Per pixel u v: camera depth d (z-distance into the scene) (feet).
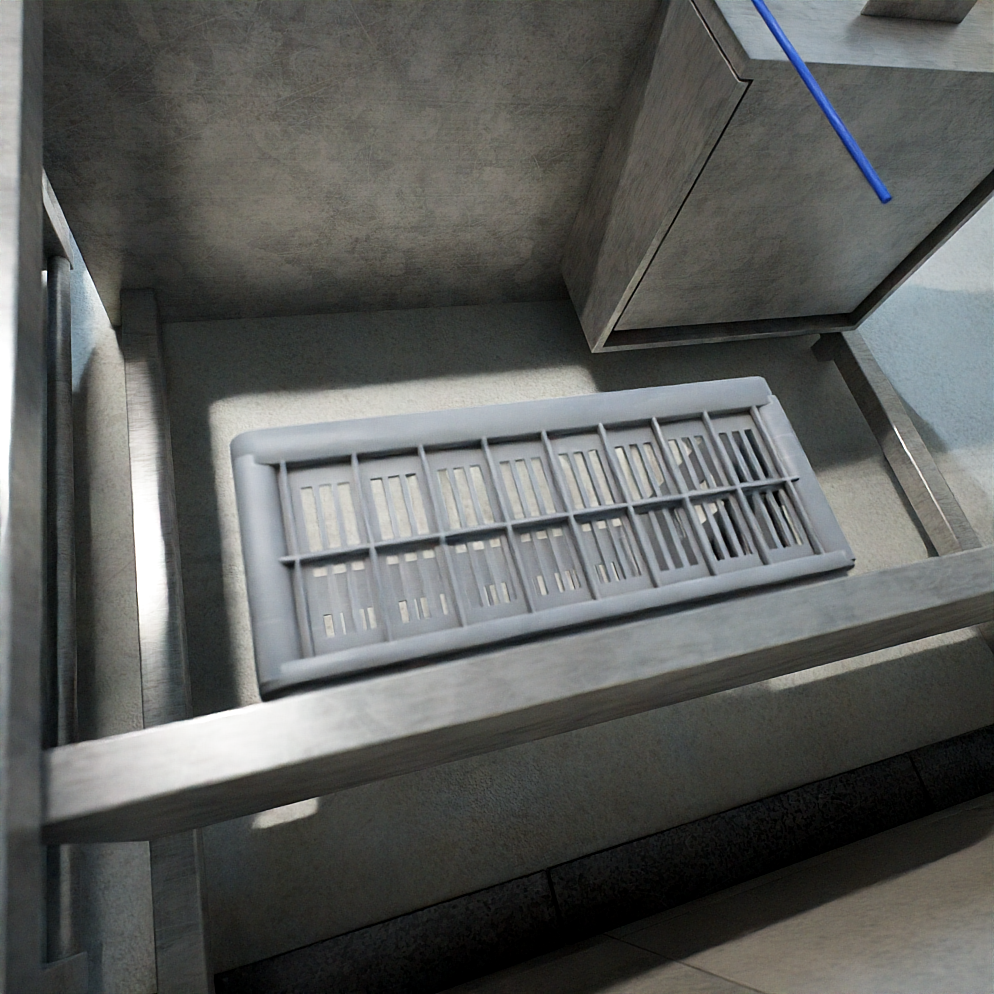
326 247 2.788
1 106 1.305
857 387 3.434
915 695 2.905
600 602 1.356
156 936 1.844
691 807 2.507
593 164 2.747
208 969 1.862
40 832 1.012
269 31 2.002
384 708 1.089
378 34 2.086
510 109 2.430
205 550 2.557
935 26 2.201
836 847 2.515
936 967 1.293
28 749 0.919
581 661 1.191
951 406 3.743
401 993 2.051
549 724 1.701
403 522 2.771
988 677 3.020
